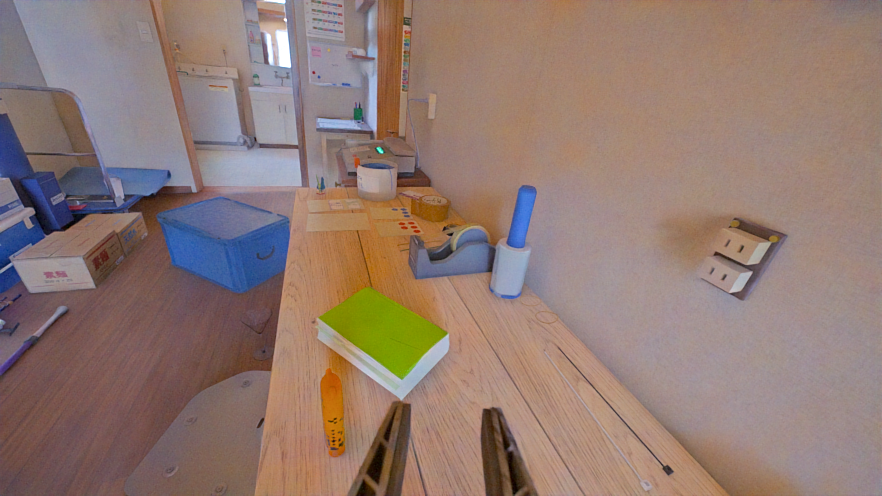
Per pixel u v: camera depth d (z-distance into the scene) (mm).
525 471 69
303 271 685
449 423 416
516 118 745
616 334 521
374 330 494
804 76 303
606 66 507
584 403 460
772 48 323
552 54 620
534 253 712
